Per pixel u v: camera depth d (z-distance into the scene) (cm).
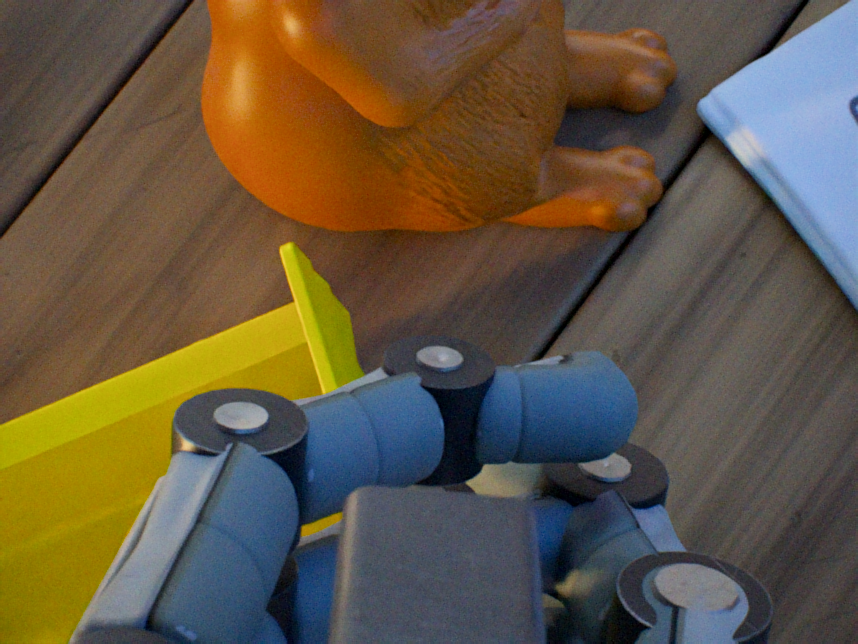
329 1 42.3
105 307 57.3
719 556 48.4
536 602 11.8
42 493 52.2
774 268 51.1
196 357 49.9
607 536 20.9
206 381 49.5
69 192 59.5
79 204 59.1
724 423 49.8
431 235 54.8
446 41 44.4
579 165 52.2
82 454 50.9
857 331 49.7
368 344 54.0
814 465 48.6
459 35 44.6
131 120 59.8
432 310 53.8
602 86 53.6
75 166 59.8
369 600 11.5
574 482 21.8
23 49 62.3
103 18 61.8
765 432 49.4
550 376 20.6
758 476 49.0
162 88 60.0
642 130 54.1
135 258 57.7
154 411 50.0
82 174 59.6
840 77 51.9
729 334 50.8
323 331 43.8
